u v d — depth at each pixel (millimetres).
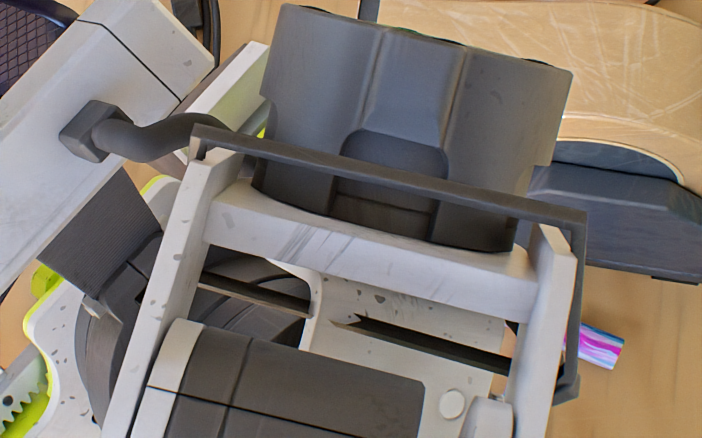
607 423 776
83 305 450
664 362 786
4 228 396
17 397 462
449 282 341
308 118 366
